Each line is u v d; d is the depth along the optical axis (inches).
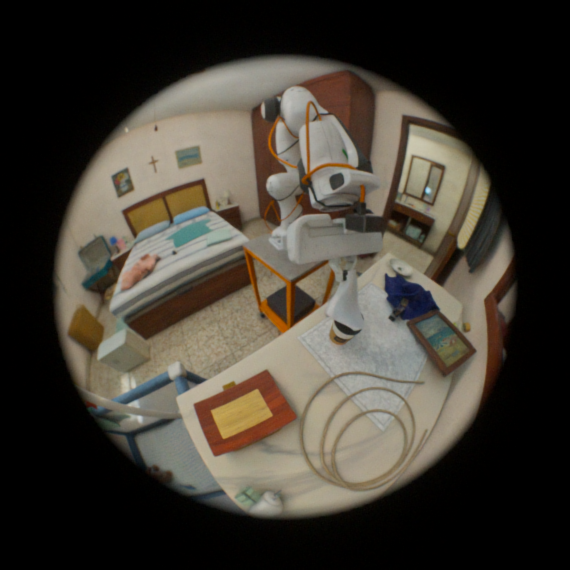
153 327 46.34
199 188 84.14
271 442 7.63
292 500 3.81
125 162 39.90
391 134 37.02
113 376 31.33
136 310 38.81
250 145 84.10
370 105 30.52
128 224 63.29
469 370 6.86
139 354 36.73
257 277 72.73
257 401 8.38
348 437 7.49
